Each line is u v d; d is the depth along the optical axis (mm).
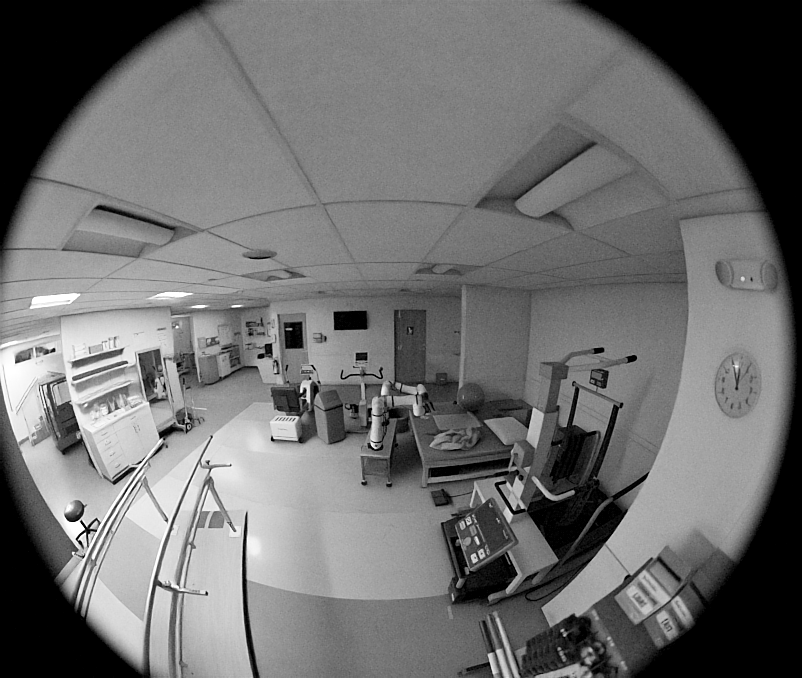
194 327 5782
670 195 218
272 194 631
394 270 2421
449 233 1172
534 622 667
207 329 6478
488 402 3787
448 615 934
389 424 3214
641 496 490
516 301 3541
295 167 492
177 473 2134
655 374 1246
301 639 670
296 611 912
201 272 1507
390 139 414
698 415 297
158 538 1042
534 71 122
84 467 1129
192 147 258
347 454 3241
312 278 2683
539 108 215
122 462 1573
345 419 4416
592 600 432
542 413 1133
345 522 1966
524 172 546
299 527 1825
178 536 1178
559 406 2835
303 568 1349
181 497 966
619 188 402
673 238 417
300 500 2222
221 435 3398
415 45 124
